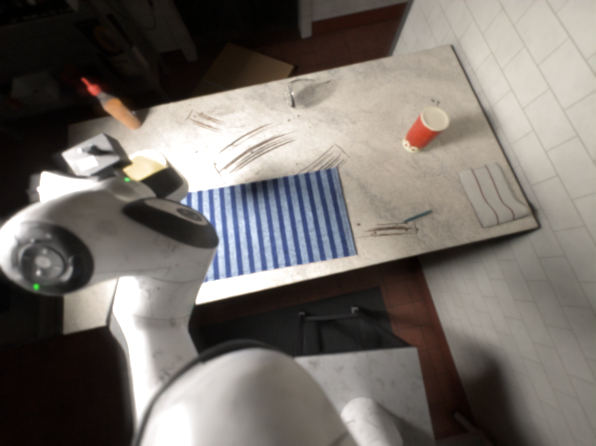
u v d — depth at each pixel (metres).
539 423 0.831
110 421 1.376
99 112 1.903
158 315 0.257
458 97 0.776
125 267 0.209
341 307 1.474
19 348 1.492
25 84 1.688
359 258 0.663
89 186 0.262
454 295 1.155
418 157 0.730
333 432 0.105
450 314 1.225
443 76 0.798
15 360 1.476
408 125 0.758
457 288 1.120
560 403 0.738
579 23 0.506
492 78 0.724
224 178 0.737
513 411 0.940
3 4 1.090
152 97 1.919
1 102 1.666
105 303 0.659
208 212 0.707
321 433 0.101
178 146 0.771
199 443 0.092
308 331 1.447
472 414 1.228
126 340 0.246
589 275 0.589
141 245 0.216
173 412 0.107
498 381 0.986
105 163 0.321
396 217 0.687
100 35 1.464
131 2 1.541
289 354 1.421
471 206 0.686
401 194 0.703
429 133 0.628
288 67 1.813
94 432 1.366
